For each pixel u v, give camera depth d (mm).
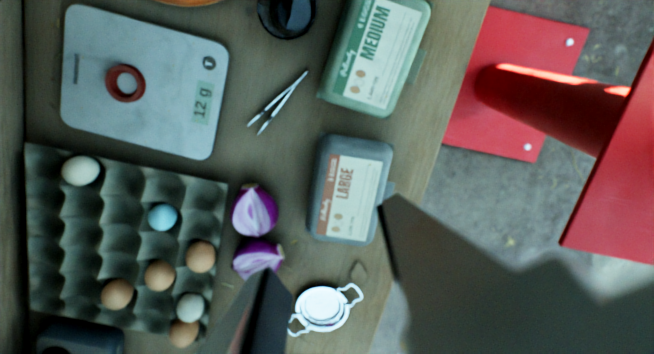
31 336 751
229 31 563
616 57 1345
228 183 637
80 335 702
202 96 576
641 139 557
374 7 482
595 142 749
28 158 610
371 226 576
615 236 606
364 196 561
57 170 626
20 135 615
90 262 677
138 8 558
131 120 591
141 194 612
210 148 601
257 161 624
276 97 591
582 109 794
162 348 749
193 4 535
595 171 576
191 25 563
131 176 637
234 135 612
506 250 1592
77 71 571
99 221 621
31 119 615
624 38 1326
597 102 767
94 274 659
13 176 620
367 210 568
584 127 777
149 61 563
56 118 613
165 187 637
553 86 932
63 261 656
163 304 694
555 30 1312
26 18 567
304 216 651
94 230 667
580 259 1593
